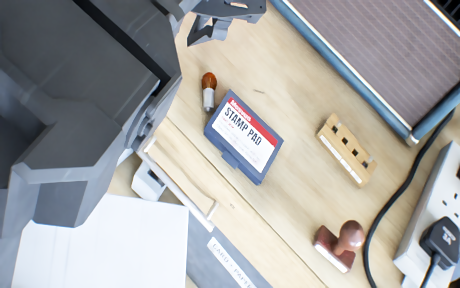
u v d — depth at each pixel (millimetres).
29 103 233
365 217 780
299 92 825
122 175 1439
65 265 637
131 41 295
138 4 312
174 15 327
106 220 671
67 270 636
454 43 706
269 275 857
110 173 255
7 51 245
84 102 244
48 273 628
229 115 753
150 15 312
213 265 1229
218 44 812
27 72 244
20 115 238
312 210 758
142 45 295
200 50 799
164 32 310
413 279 758
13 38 250
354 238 678
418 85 777
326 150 802
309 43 867
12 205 235
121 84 263
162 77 297
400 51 765
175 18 327
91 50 266
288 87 823
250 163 736
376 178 811
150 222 687
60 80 249
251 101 793
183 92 764
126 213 682
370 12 761
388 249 772
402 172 830
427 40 728
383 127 850
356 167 780
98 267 647
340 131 795
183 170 846
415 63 760
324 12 811
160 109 281
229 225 850
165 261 674
